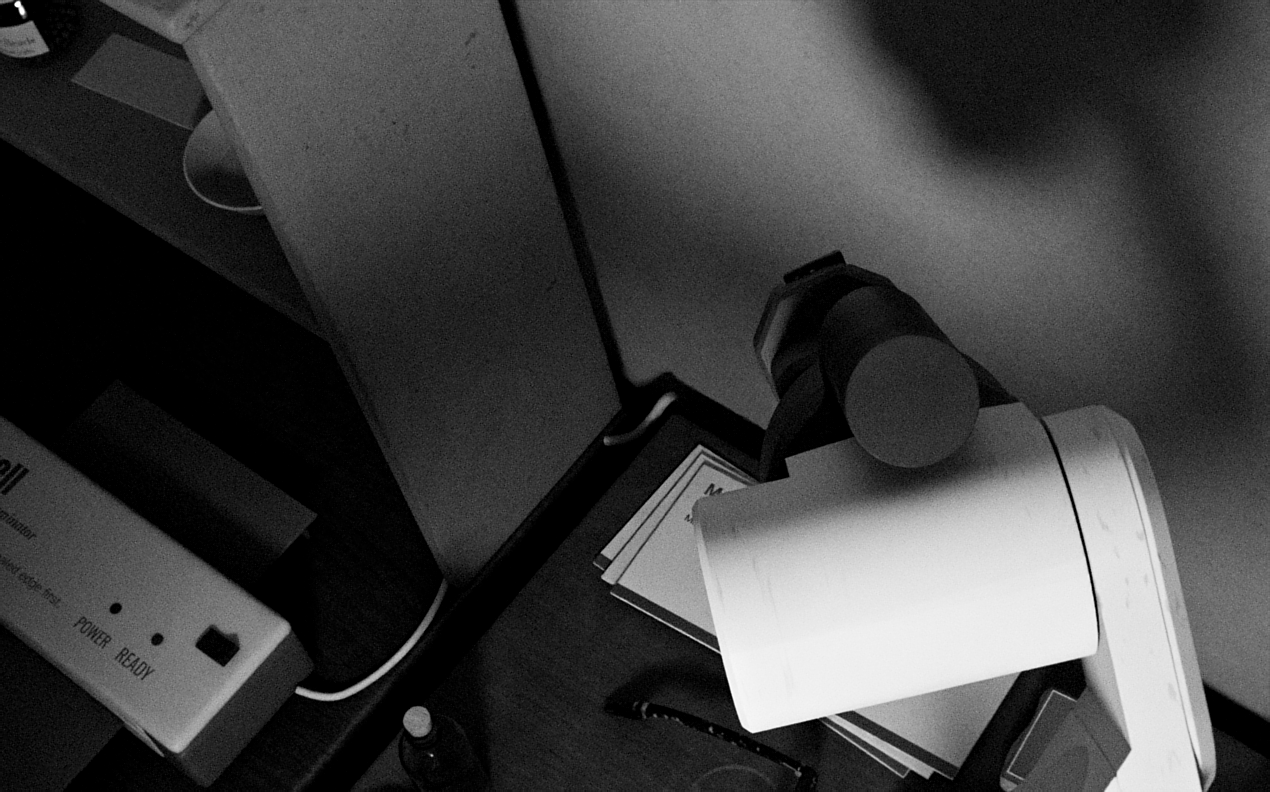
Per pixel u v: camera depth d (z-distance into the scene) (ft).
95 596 4.376
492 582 4.542
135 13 3.075
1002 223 3.317
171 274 5.118
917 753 3.953
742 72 3.492
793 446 2.049
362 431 4.769
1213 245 3.001
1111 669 1.803
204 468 4.668
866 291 2.017
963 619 1.787
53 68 4.270
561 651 4.229
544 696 4.181
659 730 4.099
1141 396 3.430
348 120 3.461
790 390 2.240
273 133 3.329
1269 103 2.700
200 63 3.151
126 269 5.151
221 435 4.828
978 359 3.692
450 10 3.540
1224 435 3.354
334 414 4.808
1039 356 3.547
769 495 1.851
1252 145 2.783
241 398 4.877
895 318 1.835
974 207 3.336
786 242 3.834
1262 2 2.572
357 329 3.751
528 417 4.372
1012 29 2.934
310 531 4.645
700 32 3.485
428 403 4.046
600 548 4.345
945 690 4.013
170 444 4.720
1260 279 2.988
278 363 4.915
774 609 1.790
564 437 4.532
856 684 1.818
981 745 3.972
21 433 4.645
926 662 1.808
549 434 4.475
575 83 3.911
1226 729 4.144
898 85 3.221
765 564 1.799
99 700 4.386
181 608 4.325
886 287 2.037
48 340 5.069
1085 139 3.012
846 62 3.267
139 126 4.141
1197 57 2.724
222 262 3.914
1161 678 1.784
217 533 4.568
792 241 3.816
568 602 4.288
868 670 1.807
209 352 4.967
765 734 4.058
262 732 4.392
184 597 4.338
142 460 4.708
